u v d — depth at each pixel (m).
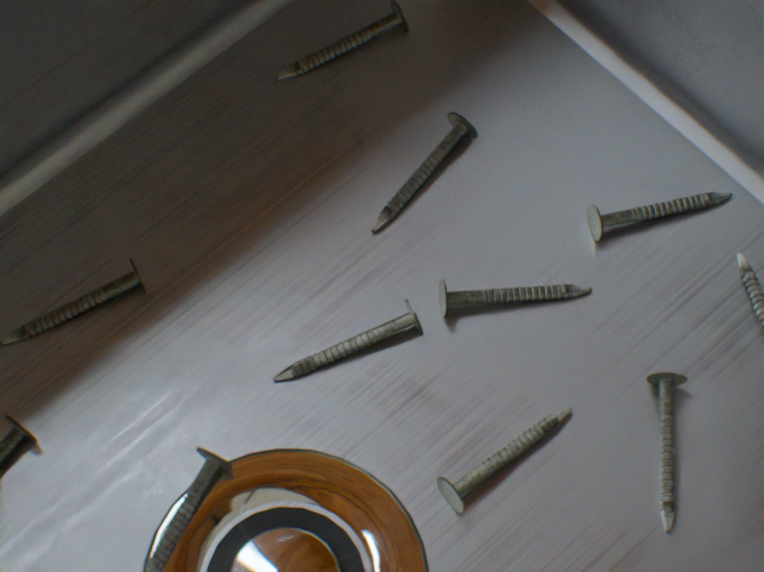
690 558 0.411
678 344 0.436
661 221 0.452
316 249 0.448
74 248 0.448
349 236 0.450
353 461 0.422
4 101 0.428
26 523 0.415
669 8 0.441
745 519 0.415
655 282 0.444
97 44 0.440
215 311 0.440
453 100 0.468
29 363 0.433
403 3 0.482
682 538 0.413
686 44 0.445
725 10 0.422
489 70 0.473
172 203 0.454
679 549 0.412
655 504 0.417
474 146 0.462
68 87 0.444
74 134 0.459
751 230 0.451
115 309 0.440
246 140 0.462
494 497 0.418
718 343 0.436
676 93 0.464
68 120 0.455
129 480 0.420
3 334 0.437
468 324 0.438
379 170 0.458
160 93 0.468
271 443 0.424
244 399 0.429
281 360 0.434
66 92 0.445
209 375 0.432
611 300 0.441
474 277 0.444
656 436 0.425
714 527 0.415
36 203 0.454
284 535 0.410
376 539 0.412
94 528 0.414
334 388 0.430
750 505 0.417
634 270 0.445
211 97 0.468
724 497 0.418
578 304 0.441
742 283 0.444
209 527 0.413
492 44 0.476
